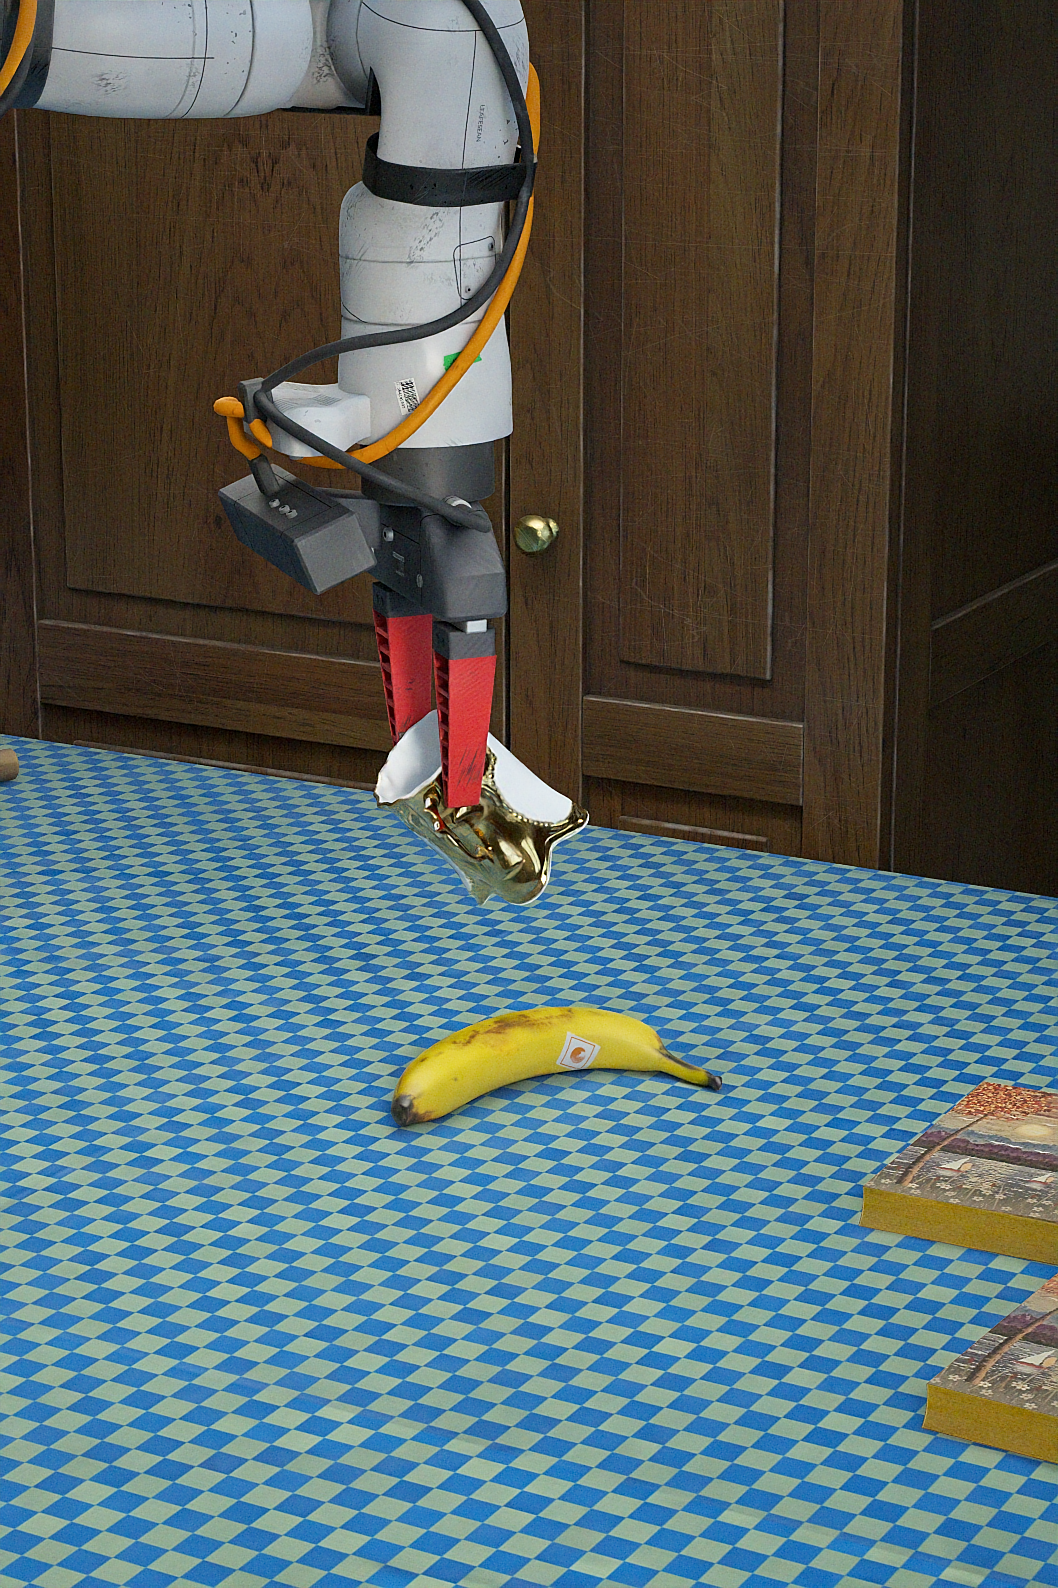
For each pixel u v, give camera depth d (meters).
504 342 1.443
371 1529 1.377
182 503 2.591
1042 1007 1.999
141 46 1.318
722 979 2.049
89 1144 1.787
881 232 2.259
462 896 2.212
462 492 1.444
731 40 2.282
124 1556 1.355
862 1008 1.998
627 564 2.416
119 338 2.583
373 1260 1.640
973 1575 1.340
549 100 2.355
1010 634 2.545
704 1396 1.495
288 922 2.158
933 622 2.420
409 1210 1.700
